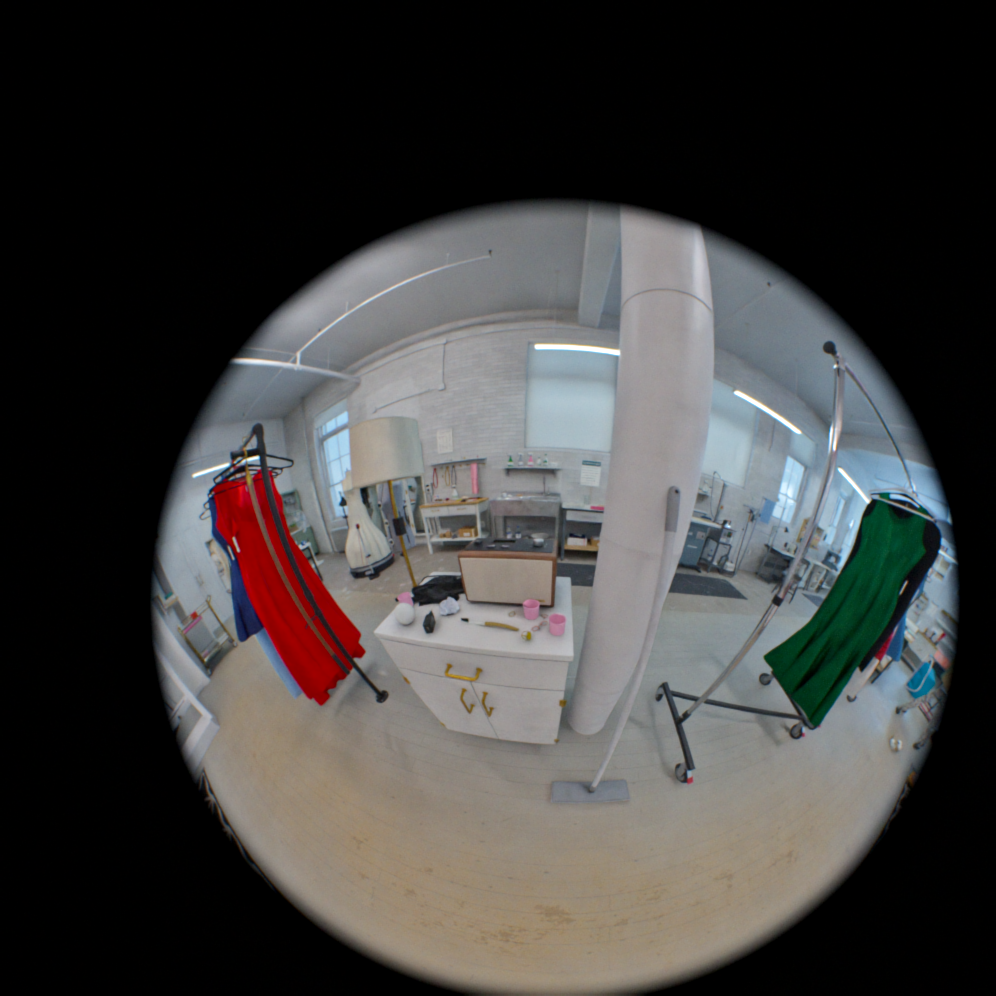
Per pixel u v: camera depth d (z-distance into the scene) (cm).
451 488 305.2
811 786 43.8
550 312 132.3
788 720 91.0
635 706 122.0
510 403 227.8
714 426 219.0
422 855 41.6
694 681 136.1
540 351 179.0
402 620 52.1
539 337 161.4
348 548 225.9
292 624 61.1
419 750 87.3
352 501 207.7
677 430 28.9
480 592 62.7
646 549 44.5
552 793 76.5
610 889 36.5
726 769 77.3
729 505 289.9
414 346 145.8
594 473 288.6
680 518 39.8
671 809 66.1
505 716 74.7
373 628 164.8
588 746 100.6
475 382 203.5
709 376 21.6
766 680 119.7
